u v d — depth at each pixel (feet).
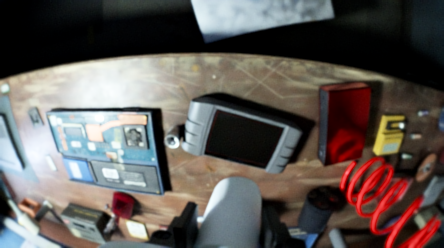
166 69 1.204
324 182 1.581
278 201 1.677
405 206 1.829
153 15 3.134
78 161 1.473
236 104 1.261
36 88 1.244
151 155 1.433
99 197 1.755
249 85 1.241
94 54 3.422
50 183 1.746
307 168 1.513
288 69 1.186
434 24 1.930
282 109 1.304
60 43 3.257
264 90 1.252
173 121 1.361
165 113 1.336
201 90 1.262
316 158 1.471
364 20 2.966
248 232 0.384
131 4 3.018
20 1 2.580
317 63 1.160
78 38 3.246
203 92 1.268
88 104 1.312
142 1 3.004
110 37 3.285
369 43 3.163
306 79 1.208
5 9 2.556
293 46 3.338
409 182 1.459
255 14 1.511
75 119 1.317
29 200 1.969
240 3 1.473
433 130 1.326
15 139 1.493
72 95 1.279
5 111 1.336
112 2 2.971
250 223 0.411
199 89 1.259
